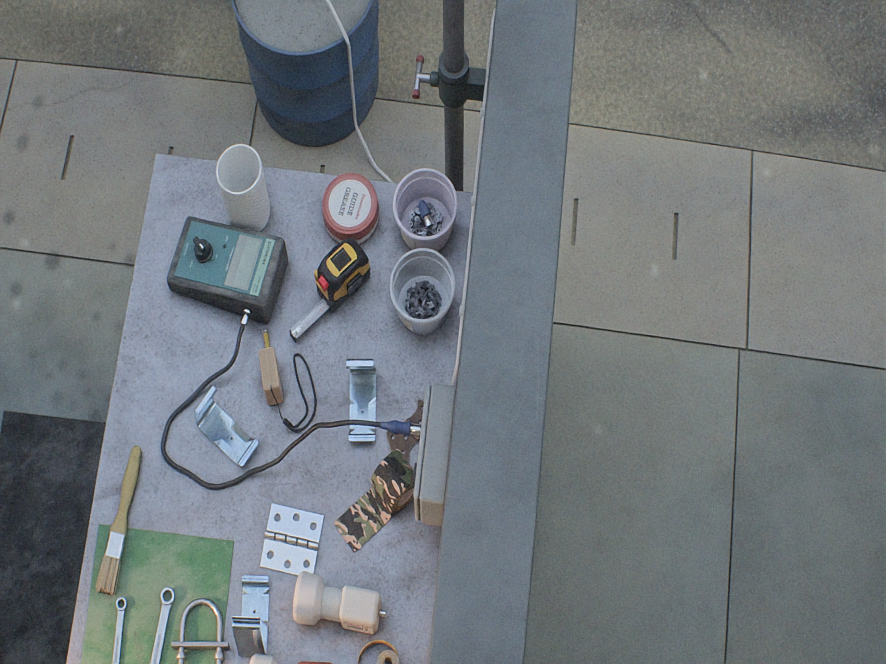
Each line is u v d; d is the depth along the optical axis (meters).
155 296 2.191
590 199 3.119
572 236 3.097
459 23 2.028
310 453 2.109
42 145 3.170
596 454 2.931
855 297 3.044
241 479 2.088
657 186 3.130
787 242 3.086
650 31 3.260
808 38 3.257
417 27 3.263
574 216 3.113
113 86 3.218
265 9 2.894
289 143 3.166
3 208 3.119
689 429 2.948
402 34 3.257
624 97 3.203
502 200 1.972
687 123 3.181
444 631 1.779
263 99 3.077
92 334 3.020
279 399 2.120
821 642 2.800
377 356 2.158
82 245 3.088
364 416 2.123
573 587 2.842
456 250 2.214
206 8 3.284
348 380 2.146
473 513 1.829
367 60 3.014
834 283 3.054
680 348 3.006
